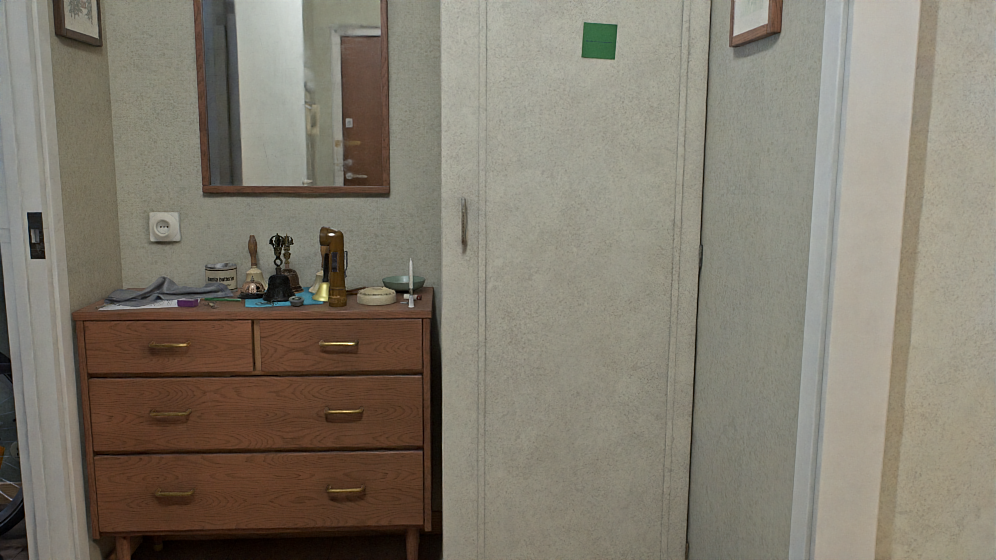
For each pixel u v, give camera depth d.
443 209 1.841
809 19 1.335
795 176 1.391
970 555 1.400
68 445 2.037
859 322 1.264
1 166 1.895
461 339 1.891
